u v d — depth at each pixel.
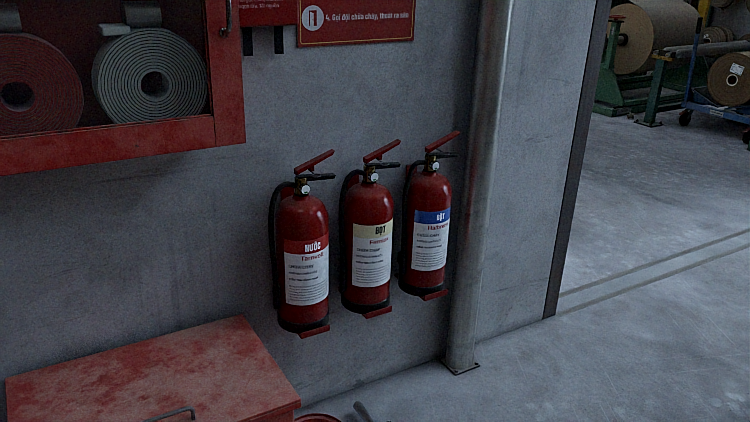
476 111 1.896
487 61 1.824
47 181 1.408
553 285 2.556
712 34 7.862
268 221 1.624
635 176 4.260
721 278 2.986
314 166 1.756
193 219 1.626
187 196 1.594
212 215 1.650
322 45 1.626
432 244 1.874
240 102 1.353
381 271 1.805
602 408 2.124
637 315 2.664
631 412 2.110
